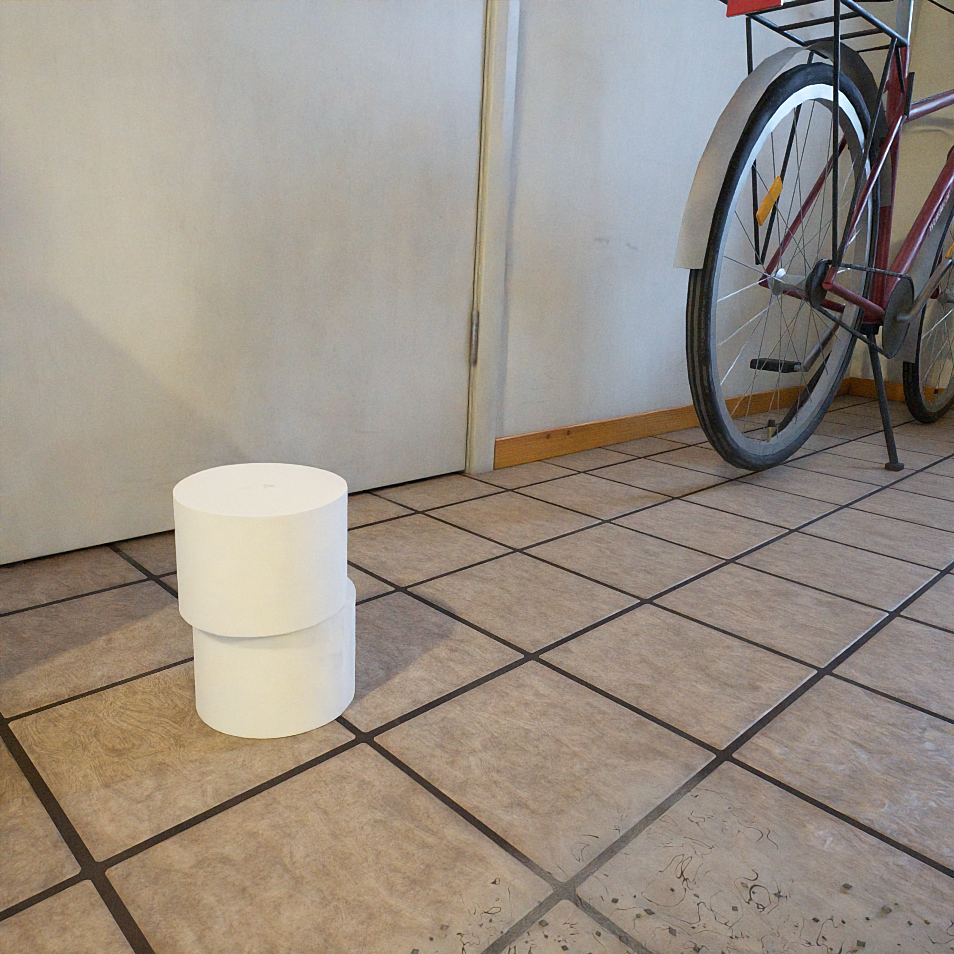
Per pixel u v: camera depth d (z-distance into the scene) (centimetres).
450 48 115.5
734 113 110.0
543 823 52.2
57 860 47.3
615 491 132.7
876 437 191.5
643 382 174.0
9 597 81.8
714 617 85.2
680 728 64.1
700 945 43.5
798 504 130.4
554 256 142.6
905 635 83.3
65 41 80.9
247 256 100.2
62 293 85.9
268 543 53.9
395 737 60.8
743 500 131.1
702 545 108.0
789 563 102.8
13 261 81.9
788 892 47.6
